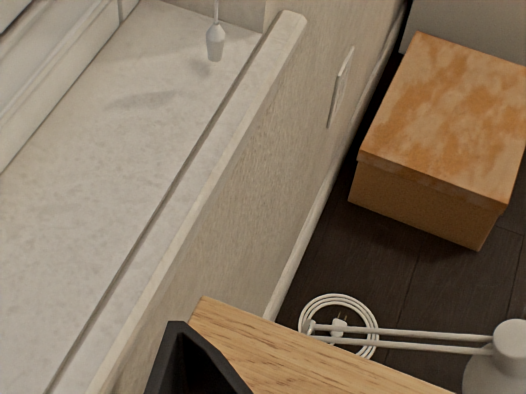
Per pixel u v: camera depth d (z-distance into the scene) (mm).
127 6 574
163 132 515
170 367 130
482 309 1375
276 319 1331
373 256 1427
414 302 1373
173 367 134
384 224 1474
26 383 401
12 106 467
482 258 1443
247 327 487
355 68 1278
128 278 444
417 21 1692
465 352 884
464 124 1428
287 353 478
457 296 1388
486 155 1385
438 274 1414
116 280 447
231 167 590
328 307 1353
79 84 536
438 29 1687
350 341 968
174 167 497
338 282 1386
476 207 1362
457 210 1389
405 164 1357
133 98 532
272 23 597
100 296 436
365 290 1380
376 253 1431
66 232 460
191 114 527
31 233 458
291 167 970
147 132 514
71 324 424
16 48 505
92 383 405
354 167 1555
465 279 1412
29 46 507
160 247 459
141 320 439
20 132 486
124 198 479
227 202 674
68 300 433
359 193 1467
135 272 447
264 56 568
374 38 1408
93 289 438
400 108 1440
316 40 822
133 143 507
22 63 497
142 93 535
